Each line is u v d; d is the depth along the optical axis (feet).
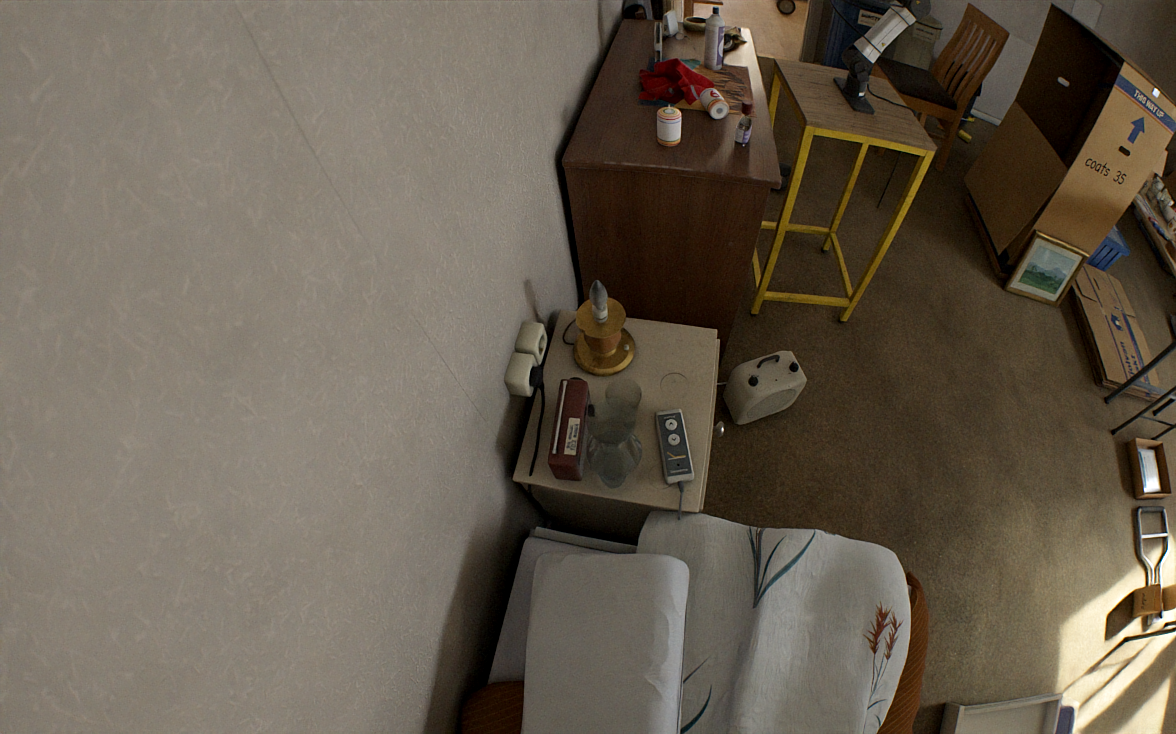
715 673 2.242
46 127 0.318
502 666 2.654
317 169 1.046
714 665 2.272
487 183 2.112
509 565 3.414
